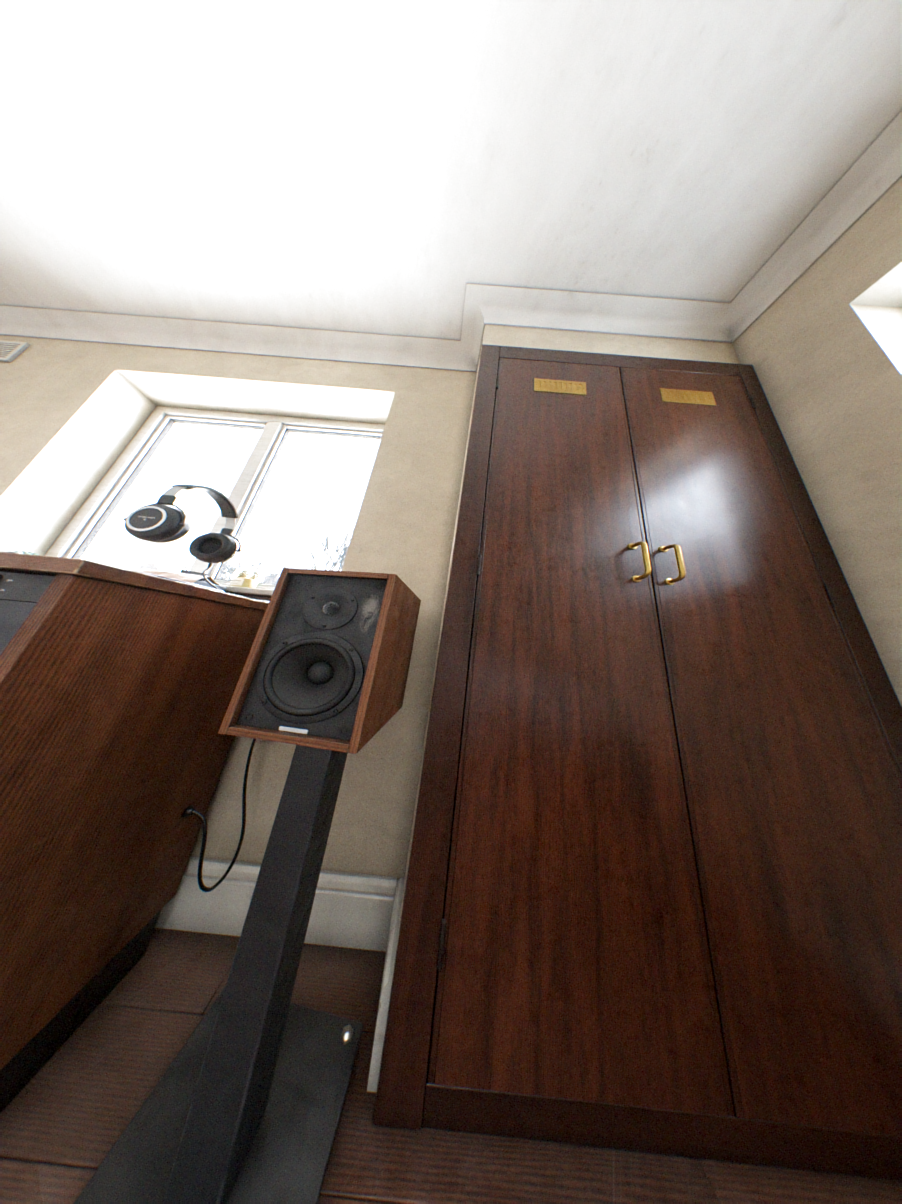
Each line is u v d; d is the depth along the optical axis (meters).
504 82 0.600
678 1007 0.377
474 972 0.385
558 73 0.586
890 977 0.392
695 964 0.393
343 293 0.998
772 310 0.871
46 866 0.329
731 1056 0.362
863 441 0.630
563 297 0.949
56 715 0.316
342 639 0.386
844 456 0.658
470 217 0.794
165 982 0.451
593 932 0.403
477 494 0.689
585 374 0.871
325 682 0.396
